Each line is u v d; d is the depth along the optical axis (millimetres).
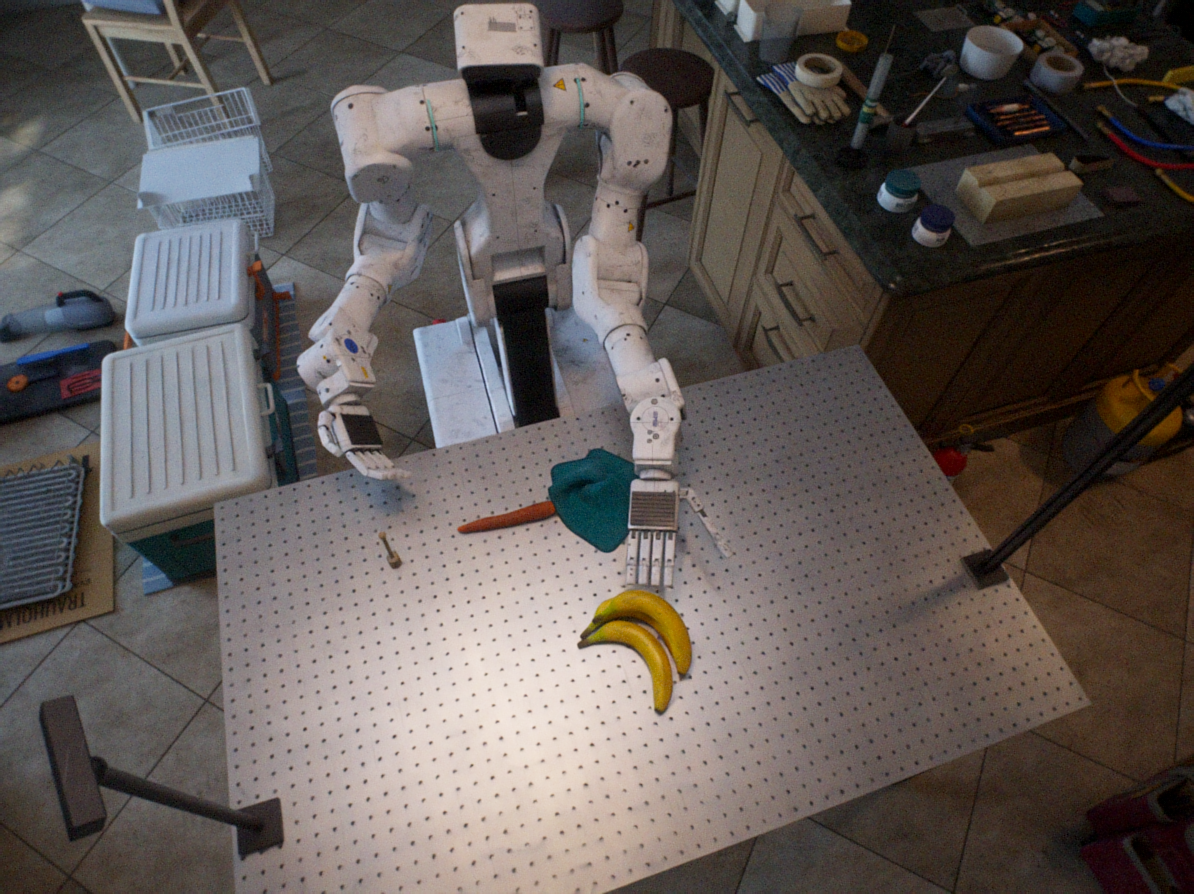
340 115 1175
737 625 1213
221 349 2010
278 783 1062
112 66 2976
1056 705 1154
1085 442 2238
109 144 3108
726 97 1944
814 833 1751
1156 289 1906
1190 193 1680
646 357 1281
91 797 620
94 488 2192
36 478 2156
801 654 1190
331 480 1340
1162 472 2344
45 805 1728
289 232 2833
